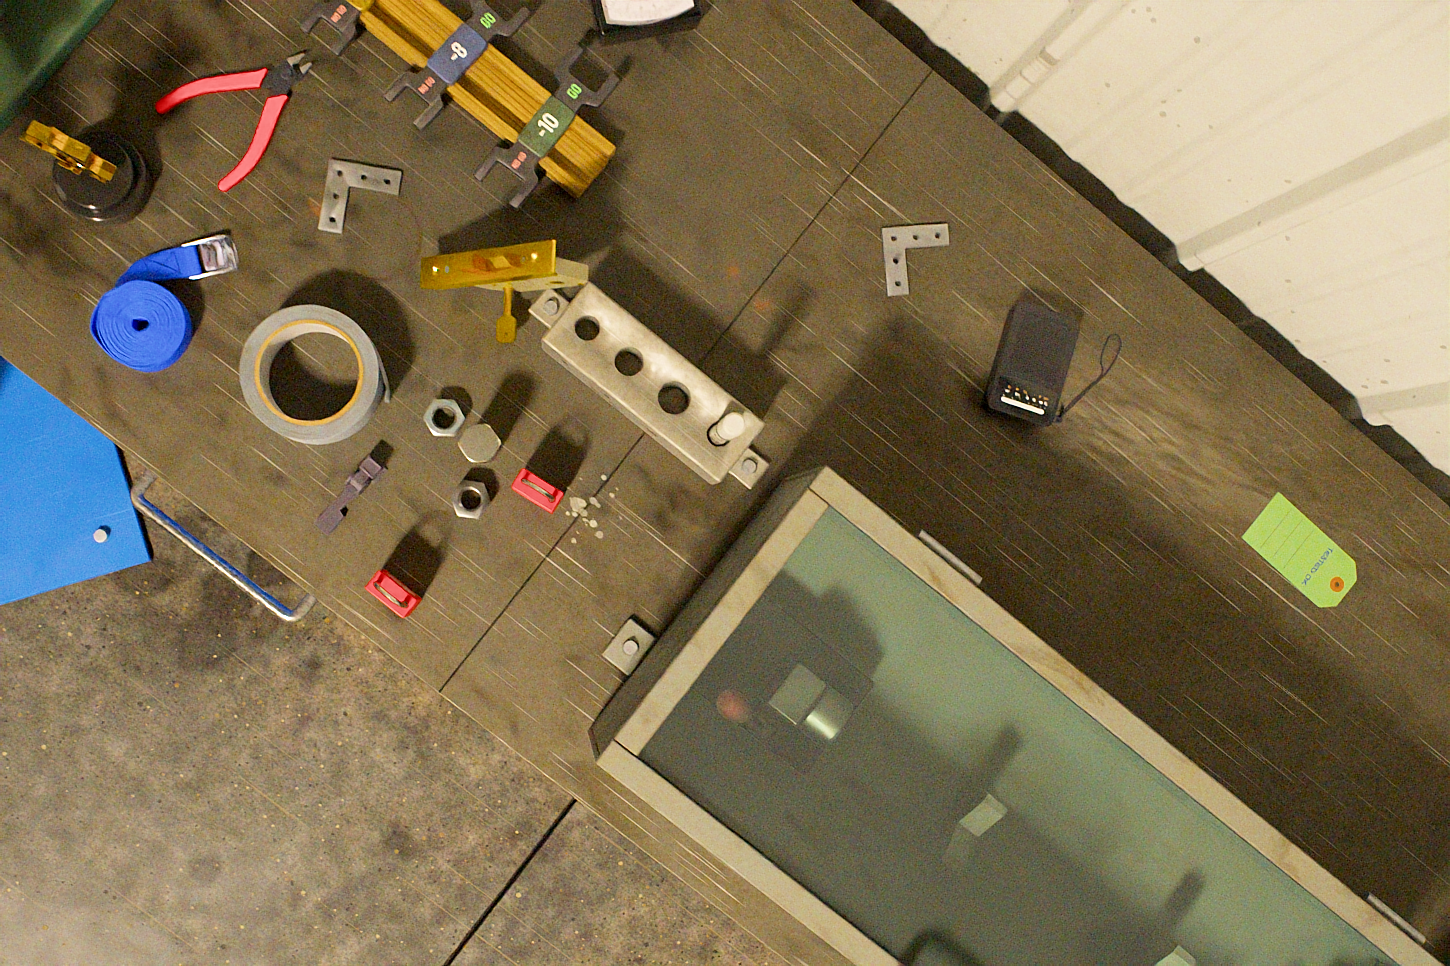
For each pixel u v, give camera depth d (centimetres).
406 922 210.8
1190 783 116.9
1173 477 137.3
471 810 212.4
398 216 128.8
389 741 211.2
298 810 209.3
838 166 134.0
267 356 124.6
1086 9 114.5
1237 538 137.9
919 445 134.2
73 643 206.0
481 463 126.5
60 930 204.7
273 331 122.8
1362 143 108.9
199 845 207.4
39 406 205.1
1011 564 135.0
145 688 207.1
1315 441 139.2
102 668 206.4
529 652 129.2
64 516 205.2
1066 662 115.9
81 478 205.6
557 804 214.0
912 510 134.0
